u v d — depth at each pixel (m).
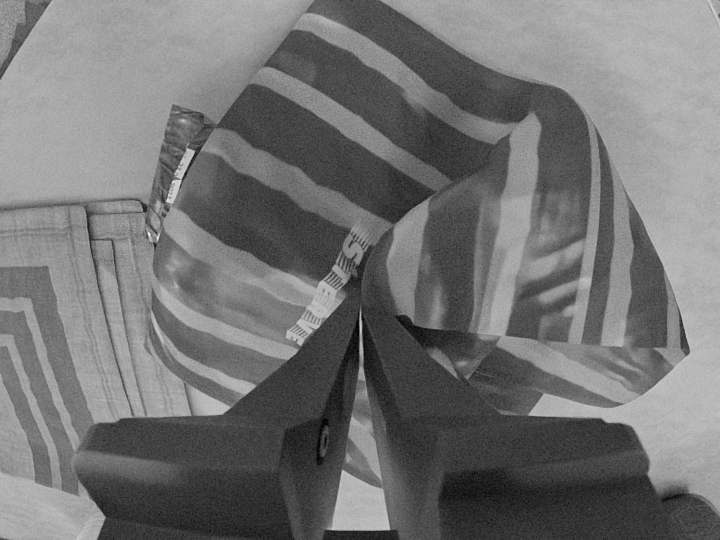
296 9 0.143
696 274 0.177
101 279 0.181
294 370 0.086
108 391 0.203
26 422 0.217
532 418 0.059
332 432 0.085
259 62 0.151
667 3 0.133
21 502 0.259
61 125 0.159
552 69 0.148
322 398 0.077
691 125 0.151
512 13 0.141
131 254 0.178
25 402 0.211
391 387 0.080
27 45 0.145
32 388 0.207
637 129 0.154
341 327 0.102
